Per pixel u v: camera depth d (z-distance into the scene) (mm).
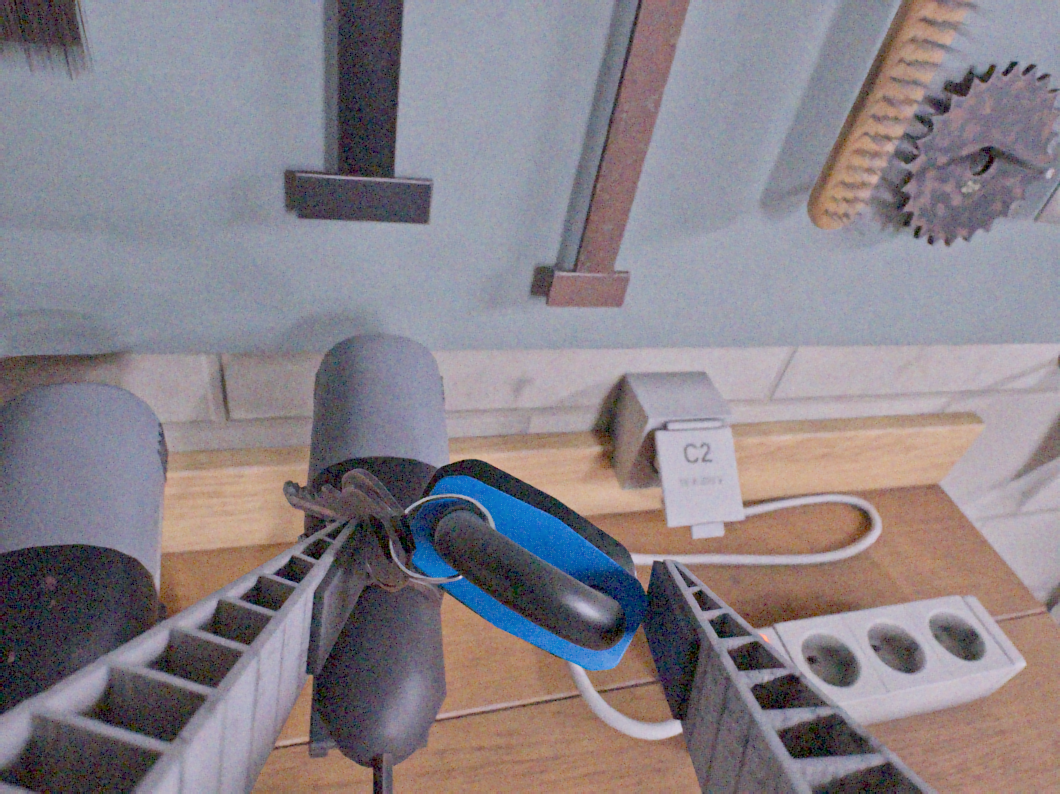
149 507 255
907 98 329
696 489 472
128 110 288
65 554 217
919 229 413
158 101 288
